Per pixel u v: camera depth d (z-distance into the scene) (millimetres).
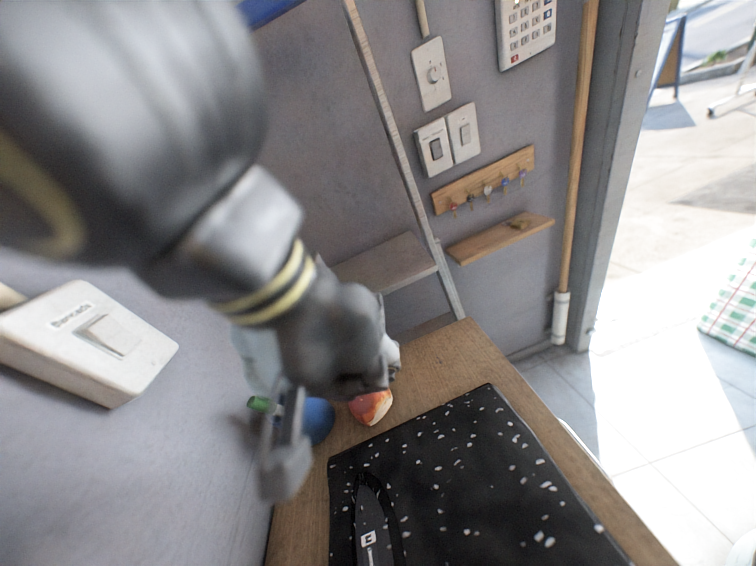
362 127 543
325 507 310
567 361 1097
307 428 357
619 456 798
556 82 564
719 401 804
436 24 472
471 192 632
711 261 1184
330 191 606
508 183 681
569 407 959
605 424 875
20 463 167
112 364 213
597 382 986
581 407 943
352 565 243
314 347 134
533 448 258
